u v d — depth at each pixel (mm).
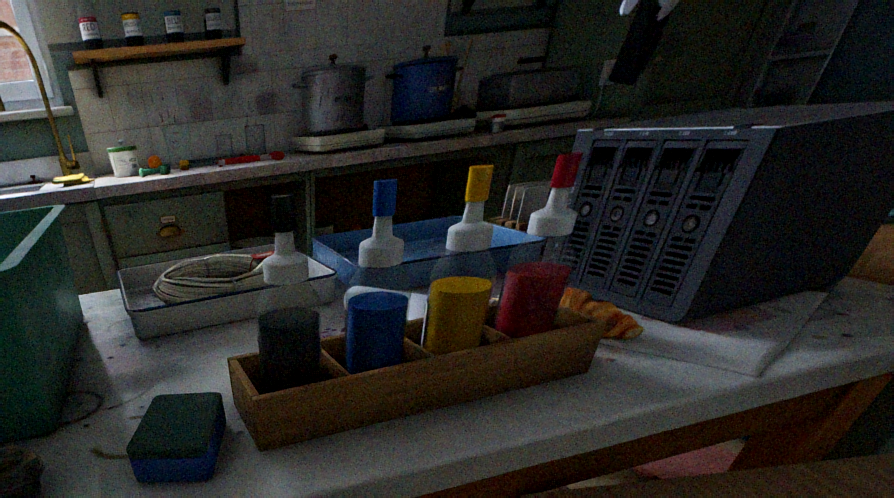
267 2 1949
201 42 1850
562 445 388
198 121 2124
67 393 515
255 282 671
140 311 599
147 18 1887
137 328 618
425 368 389
